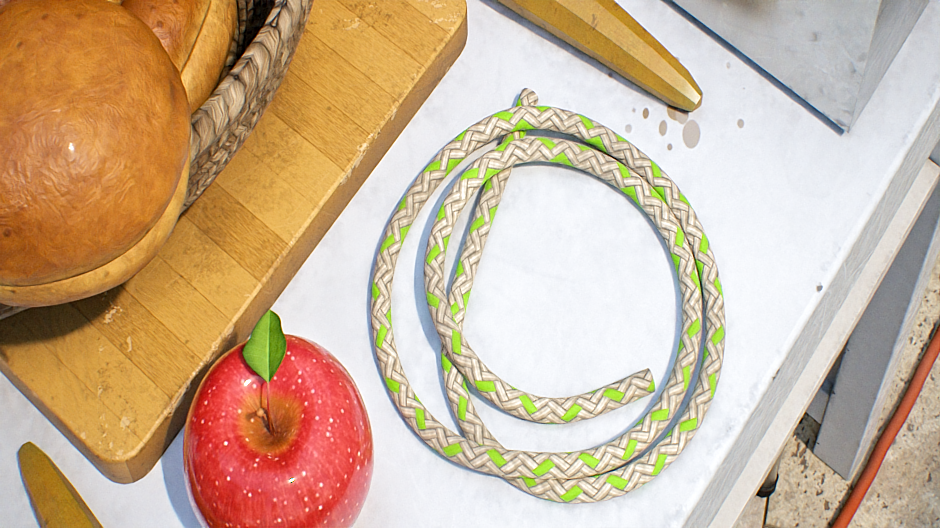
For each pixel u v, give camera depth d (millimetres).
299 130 747
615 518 688
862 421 1514
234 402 634
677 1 794
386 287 726
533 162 764
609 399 702
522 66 787
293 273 735
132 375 694
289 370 638
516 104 769
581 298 733
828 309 769
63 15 565
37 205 545
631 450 690
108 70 559
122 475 687
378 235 748
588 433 705
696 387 705
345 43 768
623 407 710
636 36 767
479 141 753
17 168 542
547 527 686
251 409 638
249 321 717
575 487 684
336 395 636
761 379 715
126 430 683
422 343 724
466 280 727
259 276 714
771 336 724
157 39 585
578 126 756
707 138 769
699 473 696
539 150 749
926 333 1674
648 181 751
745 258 741
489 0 804
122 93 557
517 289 735
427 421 695
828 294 747
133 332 703
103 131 550
